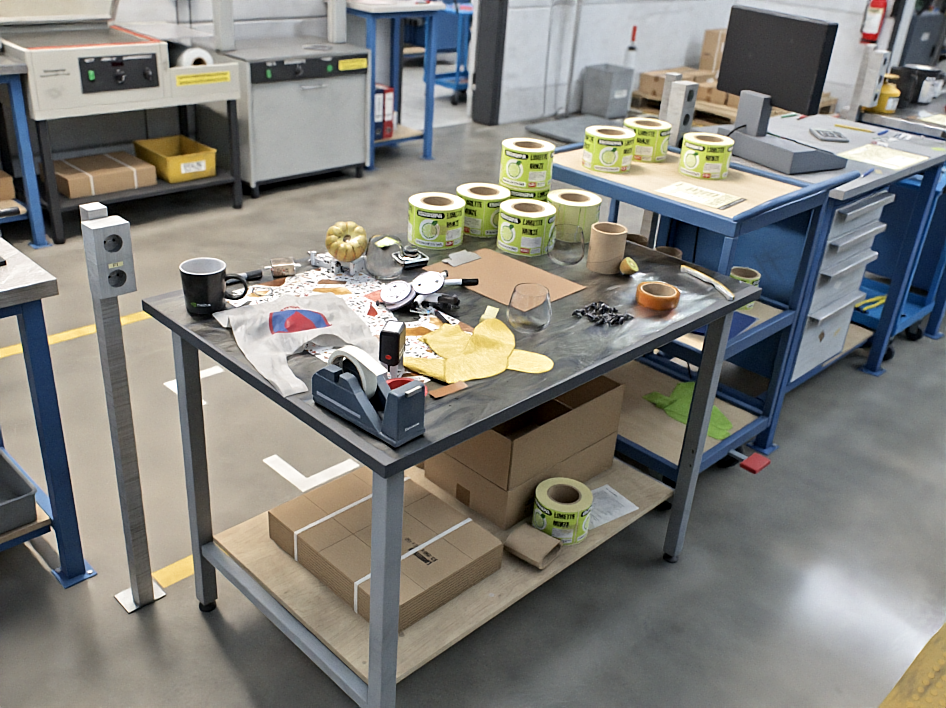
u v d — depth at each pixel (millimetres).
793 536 2727
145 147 4824
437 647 1922
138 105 4385
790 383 3075
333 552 2049
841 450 3185
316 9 5664
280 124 5120
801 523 2788
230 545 2167
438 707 2069
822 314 2985
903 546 2722
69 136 4873
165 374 3333
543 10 7118
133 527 2171
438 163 6120
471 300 2024
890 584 2563
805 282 2725
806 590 2514
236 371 1699
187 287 1843
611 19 7754
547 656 2230
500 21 6830
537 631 2303
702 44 8891
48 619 2228
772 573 2568
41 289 1960
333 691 2089
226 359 1714
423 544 2093
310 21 5664
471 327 1897
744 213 2241
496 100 7102
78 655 2134
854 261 3012
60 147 4861
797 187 2633
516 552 2167
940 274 3923
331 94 5292
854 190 2718
